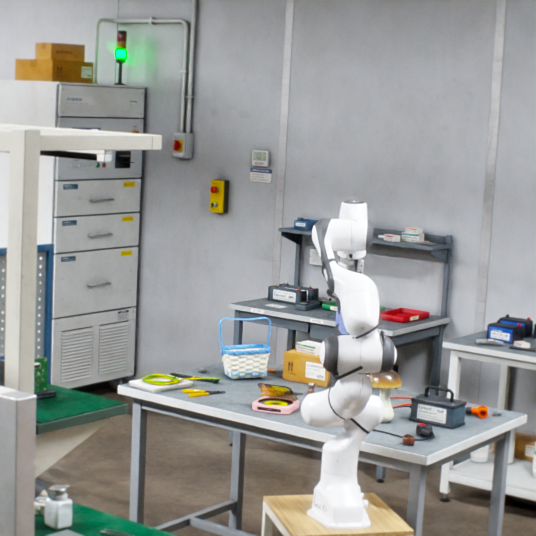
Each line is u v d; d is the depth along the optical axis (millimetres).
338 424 3849
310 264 7084
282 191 7152
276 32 7092
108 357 7671
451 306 6589
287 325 6485
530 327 6115
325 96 6937
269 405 4393
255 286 7319
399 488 6155
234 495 5238
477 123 6417
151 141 2578
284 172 7133
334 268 3681
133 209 7697
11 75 8361
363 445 4051
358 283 3622
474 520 5715
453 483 6278
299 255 7068
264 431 4334
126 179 7613
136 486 4698
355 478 3892
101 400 2601
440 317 6548
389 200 6755
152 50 7630
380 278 6827
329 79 6913
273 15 7094
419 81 6591
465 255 6518
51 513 3124
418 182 6644
